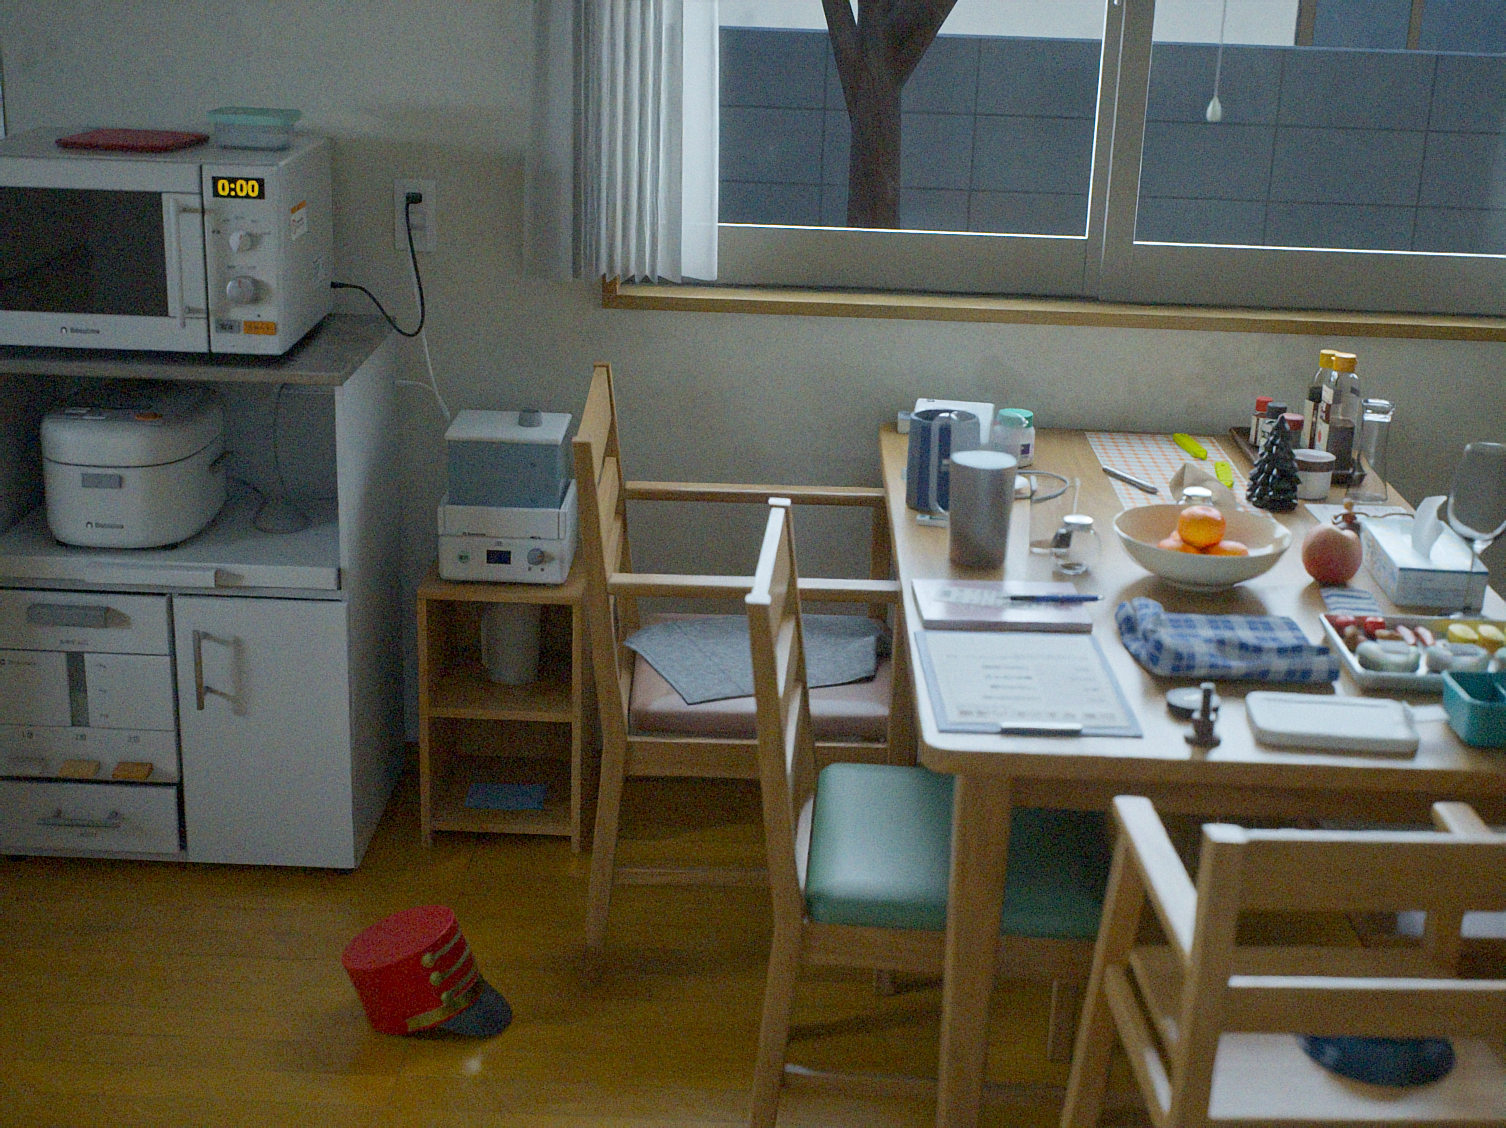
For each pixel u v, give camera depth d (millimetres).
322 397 3507
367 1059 2837
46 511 3238
